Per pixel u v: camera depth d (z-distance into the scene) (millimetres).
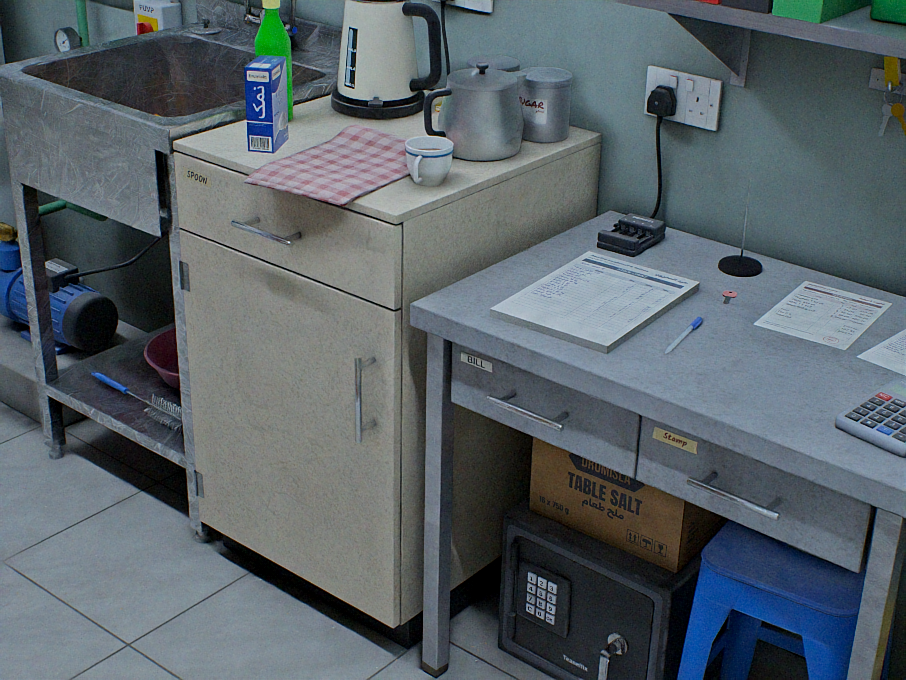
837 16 1961
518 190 2419
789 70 2295
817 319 2202
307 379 2456
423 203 2230
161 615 2688
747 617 2421
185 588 2766
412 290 2271
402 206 2216
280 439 2565
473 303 2229
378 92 2607
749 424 1898
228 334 2561
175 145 2479
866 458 1824
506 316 2166
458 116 2393
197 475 2780
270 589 2769
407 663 2577
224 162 2407
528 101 2492
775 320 2196
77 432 3300
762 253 2442
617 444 2081
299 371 2463
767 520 1949
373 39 2574
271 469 2614
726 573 2091
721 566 2099
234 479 2703
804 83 2285
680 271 2362
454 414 2326
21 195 2900
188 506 3028
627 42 2478
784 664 2598
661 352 2087
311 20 2966
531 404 2168
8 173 3669
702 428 1930
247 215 2413
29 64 2832
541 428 2172
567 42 2561
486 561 2714
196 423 2724
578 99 2587
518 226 2452
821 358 2081
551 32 2576
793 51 2279
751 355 2085
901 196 2242
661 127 2490
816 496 1883
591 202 2616
